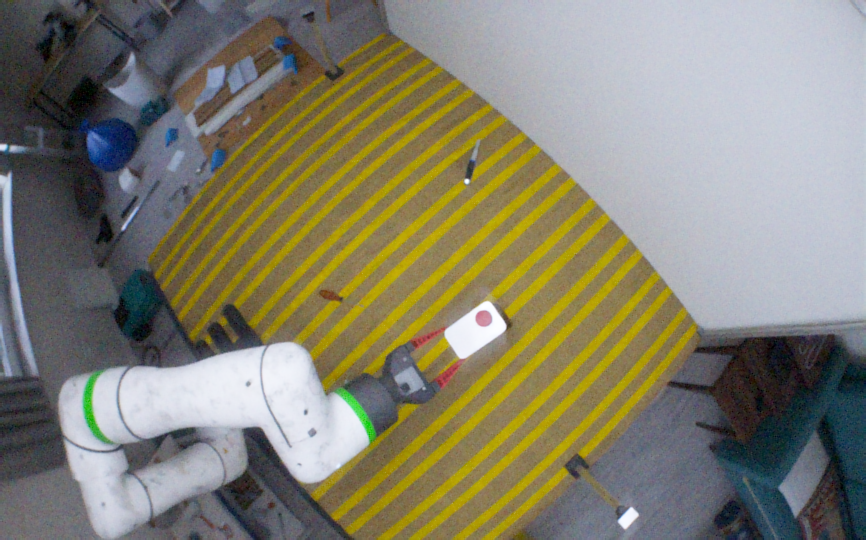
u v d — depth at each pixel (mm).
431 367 1044
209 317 1047
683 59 438
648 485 1775
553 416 1040
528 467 1034
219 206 1061
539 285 1053
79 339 1356
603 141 811
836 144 290
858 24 116
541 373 1044
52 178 1532
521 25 663
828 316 512
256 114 1842
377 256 1055
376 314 1049
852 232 353
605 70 609
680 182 696
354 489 1030
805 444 1168
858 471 1168
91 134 1394
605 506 1771
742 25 290
